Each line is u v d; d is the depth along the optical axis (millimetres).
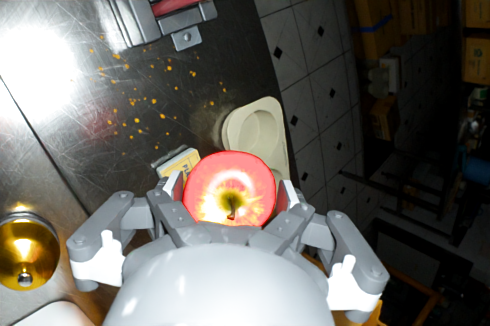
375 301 102
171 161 391
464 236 2183
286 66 1622
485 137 2269
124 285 88
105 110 339
